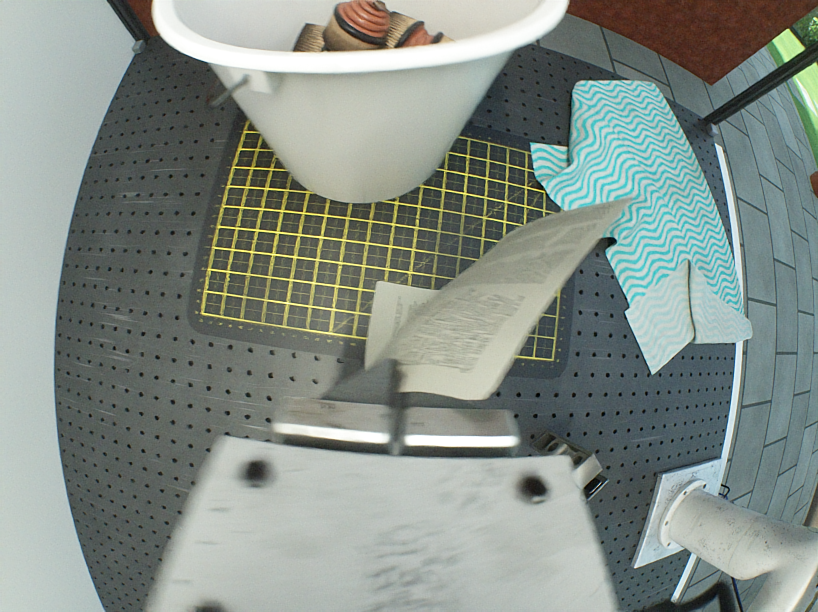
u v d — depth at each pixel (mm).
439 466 65
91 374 346
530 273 132
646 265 420
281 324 374
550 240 177
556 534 51
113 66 345
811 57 160
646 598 385
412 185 376
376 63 130
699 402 417
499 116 420
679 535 345
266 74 134
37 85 207
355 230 389
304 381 374
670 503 383
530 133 422
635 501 396
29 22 136
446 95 193
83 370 344
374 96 174
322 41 295
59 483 308
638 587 385
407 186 369
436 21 311
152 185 374
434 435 75
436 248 395
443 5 285
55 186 307
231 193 380
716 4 845
